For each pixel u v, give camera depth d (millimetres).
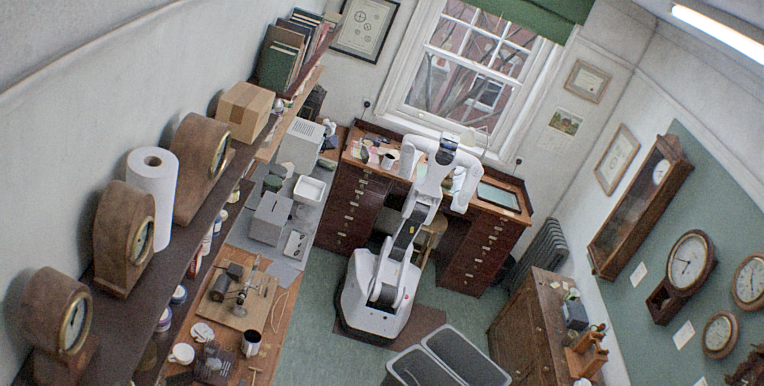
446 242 4480
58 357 610
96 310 879
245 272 2393
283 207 2723
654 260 2786
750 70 2197
